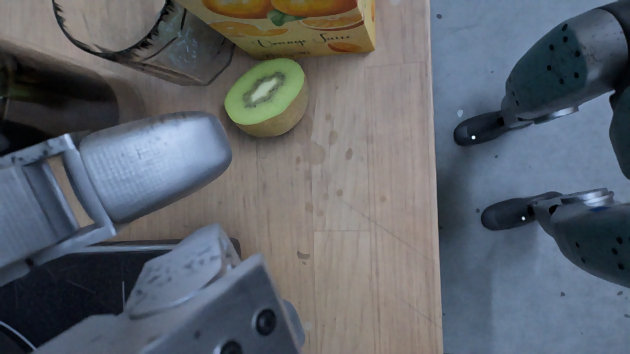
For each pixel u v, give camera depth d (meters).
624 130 0.427
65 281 0.290
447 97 1.164
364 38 0.273
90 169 0.098
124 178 0.100
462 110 1.154
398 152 0.296
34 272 0.296
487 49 1.141
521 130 1.120
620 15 0.445
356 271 0.302
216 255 0.068
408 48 0.296
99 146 0.099
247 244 0.322
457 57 1.159
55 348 0.054
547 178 1.104
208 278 0.059
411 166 0.294
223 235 0.086
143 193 0.102
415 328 0.293
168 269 0.070
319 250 0.309
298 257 0.313
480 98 1.144
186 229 0.334
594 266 0.542
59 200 0.105
